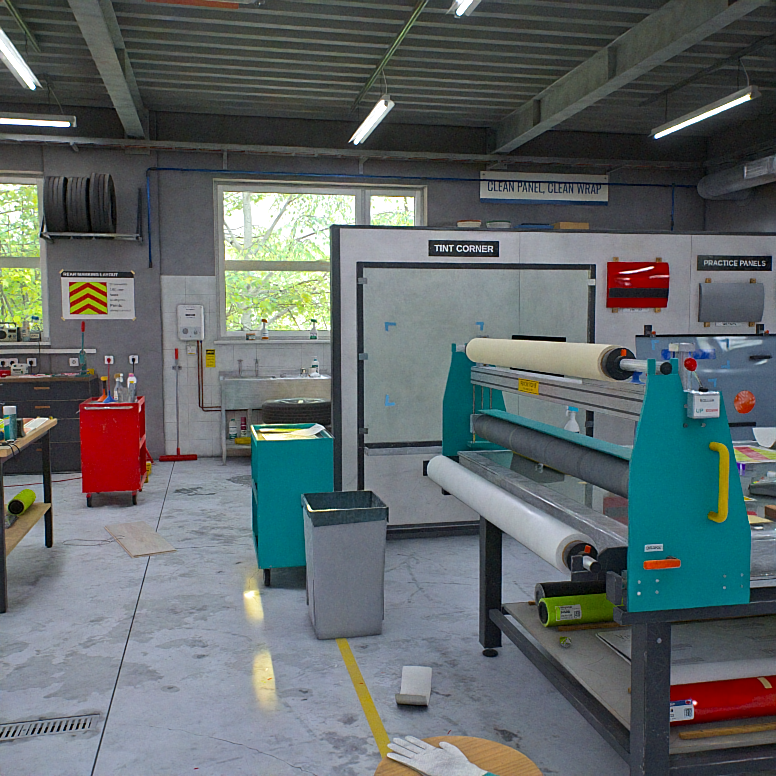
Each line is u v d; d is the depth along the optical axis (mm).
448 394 3766
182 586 4690
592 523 2414
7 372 8497
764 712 2582
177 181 8937
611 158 9956
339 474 5565
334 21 6346
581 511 2541
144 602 4427
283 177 9167
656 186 10104
